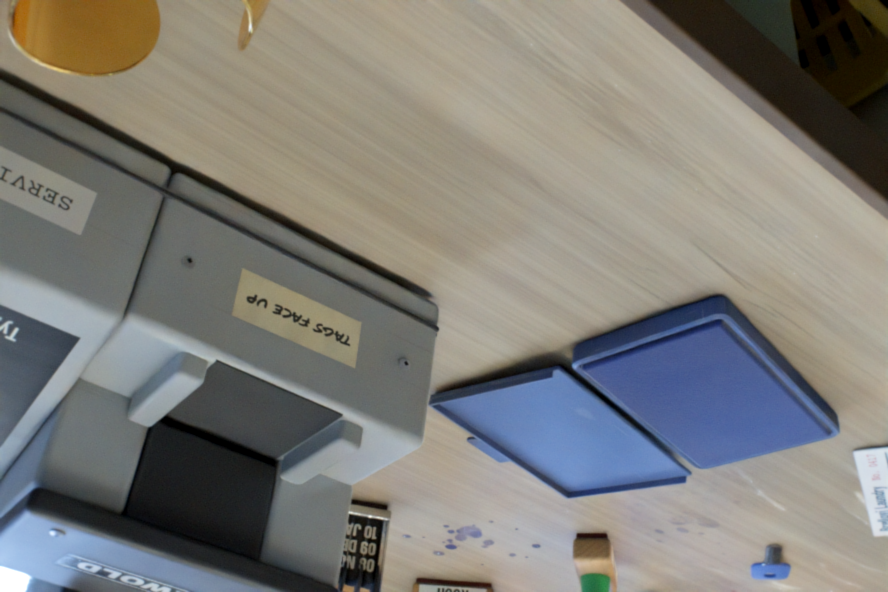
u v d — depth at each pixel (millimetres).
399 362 384
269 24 310
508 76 318
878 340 413
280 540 376
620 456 493
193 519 359
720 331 396
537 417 473
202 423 374
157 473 358
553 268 394
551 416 469
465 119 334
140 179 347
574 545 587
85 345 327
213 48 320
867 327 406
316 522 389
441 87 324
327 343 366
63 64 267
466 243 386
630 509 561
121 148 348
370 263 402
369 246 393
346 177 363
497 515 584
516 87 321
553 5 295
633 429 466
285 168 362
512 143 341
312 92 331
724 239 371
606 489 527
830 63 1293
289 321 360
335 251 398
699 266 385
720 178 346
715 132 329
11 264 305
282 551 375
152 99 340
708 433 461
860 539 566
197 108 341
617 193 356
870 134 363
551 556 625
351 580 561
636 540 594
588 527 586
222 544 361
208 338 337
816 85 349
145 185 348
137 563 351
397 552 643
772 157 336
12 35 254
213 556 354
